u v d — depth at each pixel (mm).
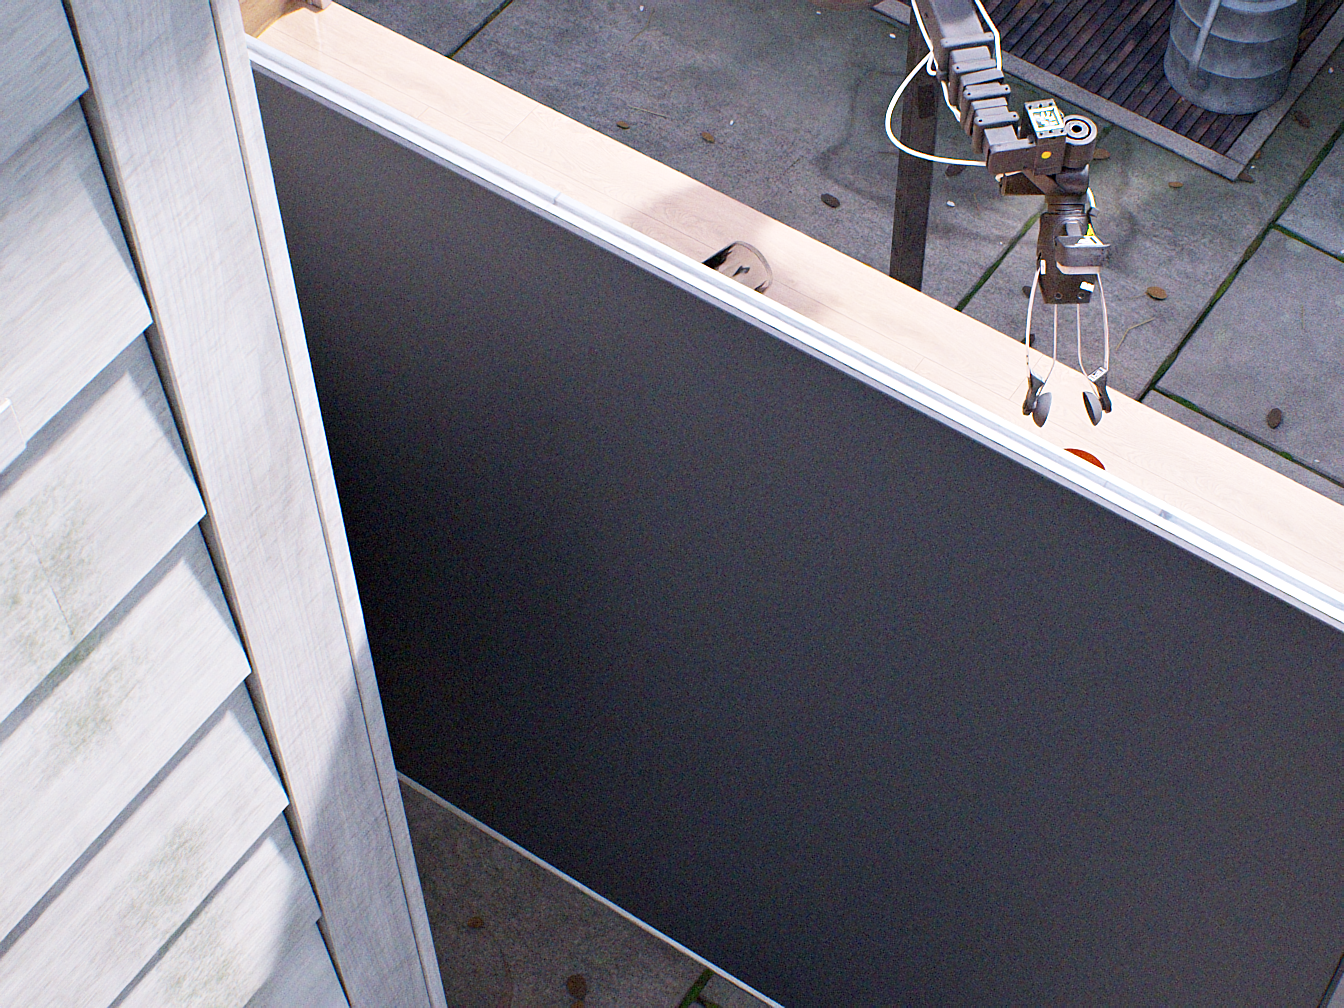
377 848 2082
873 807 2027
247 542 1652
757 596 1891
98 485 1480
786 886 2233
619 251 1676
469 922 3295
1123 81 4225
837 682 1914
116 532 1515
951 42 2668
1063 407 2877
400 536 2178
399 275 1859
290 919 2008
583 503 1944
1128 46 4272
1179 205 4068
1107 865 1876
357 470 2134
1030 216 4047
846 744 1977
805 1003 2400
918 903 2105
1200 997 1939
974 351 2922
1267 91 4157
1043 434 2854
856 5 2756
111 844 1709
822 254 3005
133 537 1533
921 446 1628
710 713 2075
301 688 1822
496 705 2317
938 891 2068
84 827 1647
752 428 1729
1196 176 4107
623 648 2082
